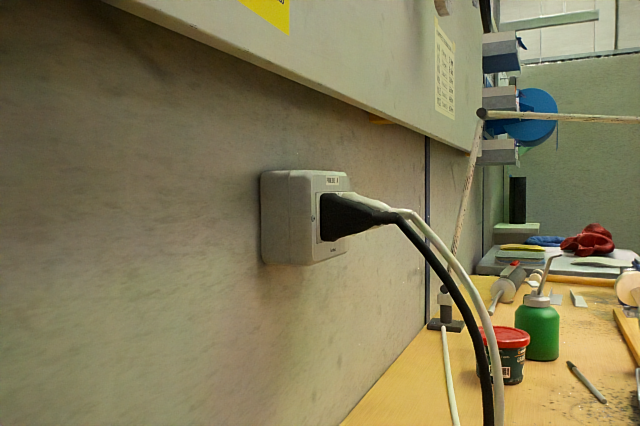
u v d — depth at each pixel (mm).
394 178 838
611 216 2759
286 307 493
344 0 498
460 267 439
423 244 401
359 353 689
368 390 727
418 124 791
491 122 2012
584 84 2776
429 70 859
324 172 453
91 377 281
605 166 2757
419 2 786
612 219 2757
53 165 258
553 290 1387
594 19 3956
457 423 599
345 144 632
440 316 1030
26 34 244
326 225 431
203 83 370
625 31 7672
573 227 2841
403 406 666
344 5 498
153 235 324
